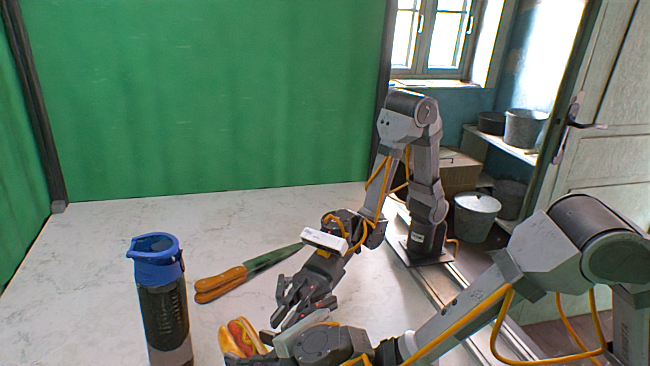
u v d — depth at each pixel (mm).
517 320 1999
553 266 390
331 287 751
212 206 1235
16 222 961
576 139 1592
